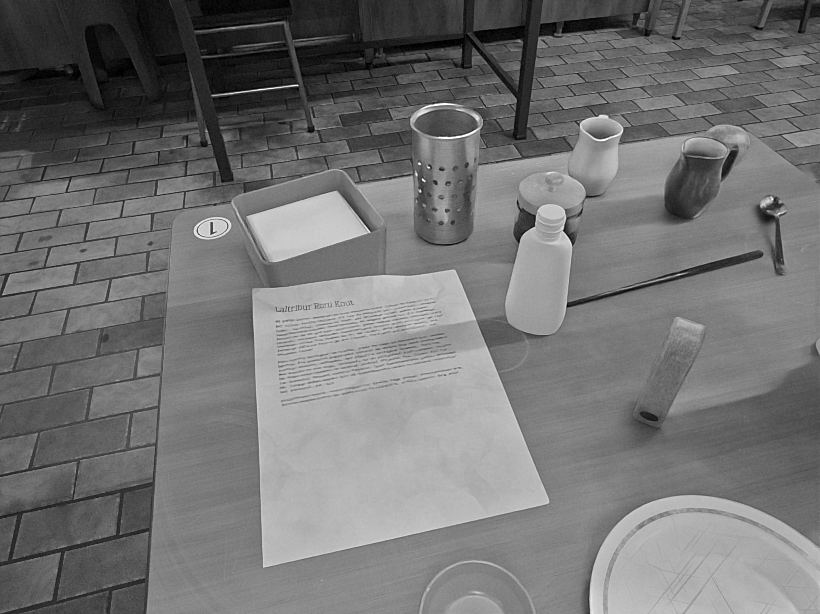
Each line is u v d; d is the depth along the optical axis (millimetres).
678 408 513
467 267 649
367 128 2417
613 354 558
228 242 686
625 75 2738
